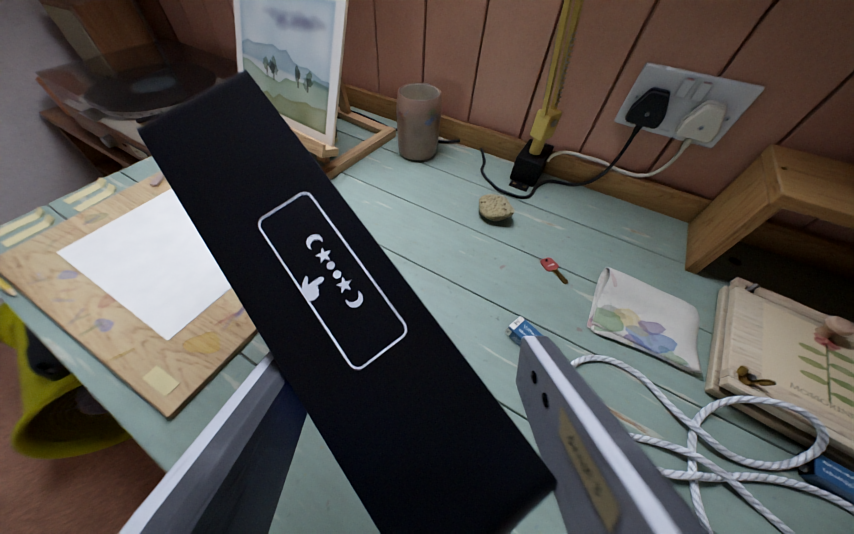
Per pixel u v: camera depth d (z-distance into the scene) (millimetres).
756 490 304
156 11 977
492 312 420
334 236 84
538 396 80
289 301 79
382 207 546
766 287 463
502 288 446
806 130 415
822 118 400
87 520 863
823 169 386
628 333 398
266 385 71
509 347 389
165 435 317
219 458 53
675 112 466
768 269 485
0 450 958
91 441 859
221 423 61
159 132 92
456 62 596
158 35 1059
